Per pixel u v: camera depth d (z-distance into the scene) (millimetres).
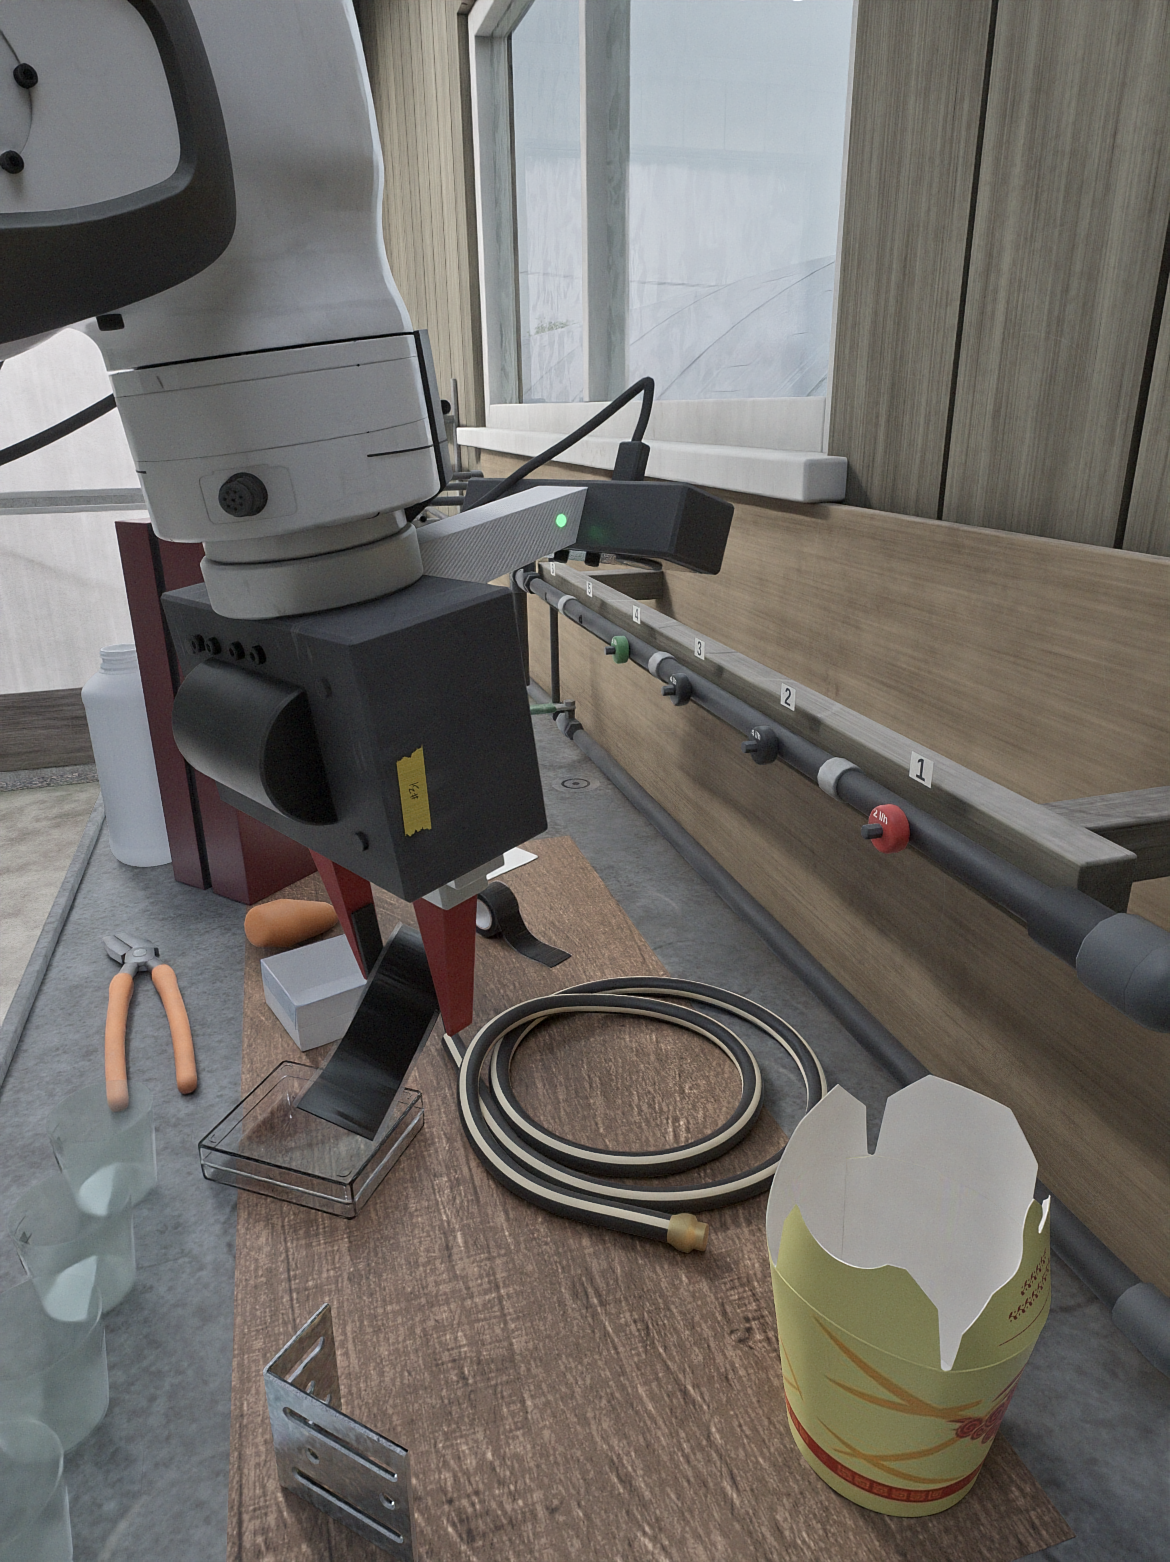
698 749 1025
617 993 787
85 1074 710
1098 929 339
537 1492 432
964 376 609
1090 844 384
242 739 296
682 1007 752
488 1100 654
